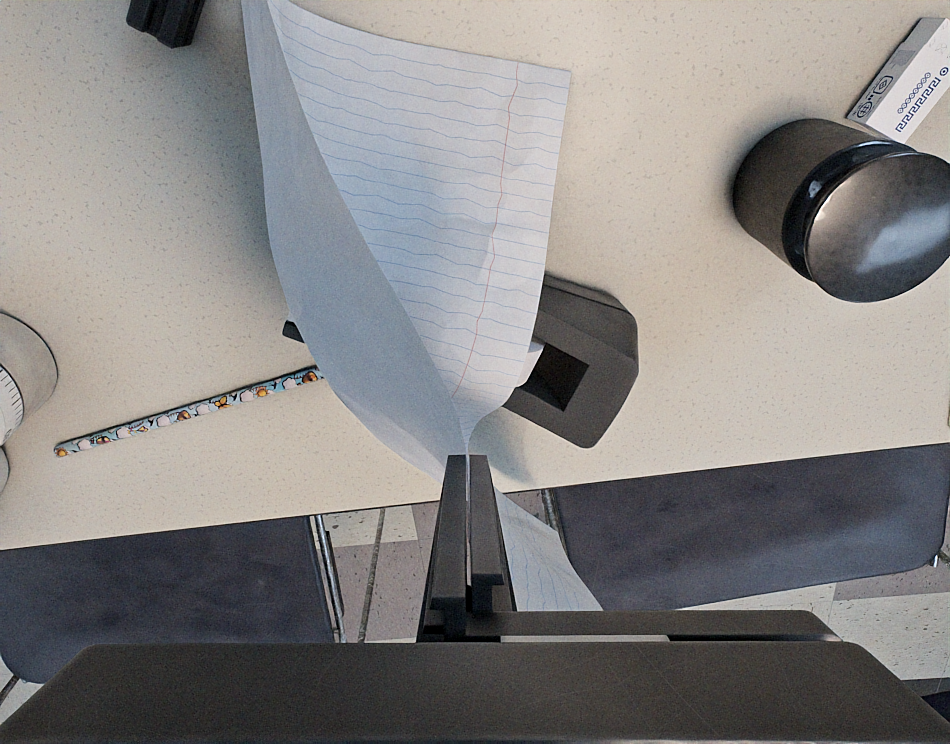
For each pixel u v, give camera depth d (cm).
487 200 28.8
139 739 6.4
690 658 7.7
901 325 34.8
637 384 36.4
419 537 140.6
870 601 151.3
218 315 34.2
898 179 23.7
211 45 28.1
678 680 7.3
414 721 6.6
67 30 27.8
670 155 30.5
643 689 7.1
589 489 77.6
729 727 6.5
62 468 38.8
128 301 33.8
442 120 28.7
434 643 8.1
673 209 31.7
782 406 37.2
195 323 34.4
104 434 37.0
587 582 84.8
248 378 36.0
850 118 29.5
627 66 28.7
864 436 38.3
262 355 35.3
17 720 6.8
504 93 28.7
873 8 27.7
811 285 33.7
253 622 88.3
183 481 39.4
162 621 88.4
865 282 25.6
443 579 9.5
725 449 38.6
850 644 8.0
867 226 24.4
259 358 35.4
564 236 32.3
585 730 6.5
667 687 7.2
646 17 27.8
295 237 20.8
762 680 7.3
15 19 27.6
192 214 31.6
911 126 28.5
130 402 36.7
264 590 85.4
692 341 35.2
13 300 33.7
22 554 81.9
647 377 36.2
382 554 142.9
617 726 6.5
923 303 34.2
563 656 7.8
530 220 28.8
